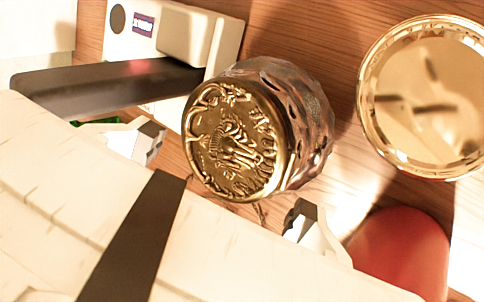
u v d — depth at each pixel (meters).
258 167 0.175
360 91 0.150
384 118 0.146
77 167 0.083
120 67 0.208
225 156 0.181
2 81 0.376
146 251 0.061
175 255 0.075
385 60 0.138
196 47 0.229
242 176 0.185
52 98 0.150
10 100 0.090
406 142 0.143
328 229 0.133
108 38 0.308
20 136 0.080
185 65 0.249
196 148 0.201
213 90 0.179
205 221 0.090
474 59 0.115
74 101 0.163
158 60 0.245
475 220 0.187
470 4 0.155
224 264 0.080
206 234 0.086
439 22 0.119
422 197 0.207
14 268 0.050
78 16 0.401
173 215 0.079
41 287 0.051
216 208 0.098
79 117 0.172
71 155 0.085
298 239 0.140
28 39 0.355
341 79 0.219
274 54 0.244
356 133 0.224
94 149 0.093
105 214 0.075
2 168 0.068
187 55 0.236
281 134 0.161
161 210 0.079
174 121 0.280
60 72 0.174
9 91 0.094
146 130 0.134
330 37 0.215
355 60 0.209
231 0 0.252
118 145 0.126
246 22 0.250
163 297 0.066
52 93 0.150
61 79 0.165
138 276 0.053
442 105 0.128
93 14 0.376
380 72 0.141
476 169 0.126
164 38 0.246
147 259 0.059
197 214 0.091
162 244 0.066
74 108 0.165
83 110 0.171
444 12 0.166
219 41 0.230
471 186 0.184
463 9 0.159
